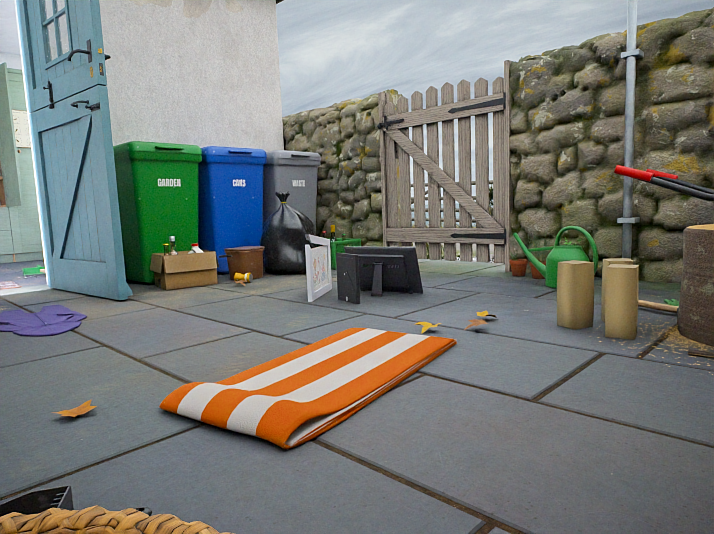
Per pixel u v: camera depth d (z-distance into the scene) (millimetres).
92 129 2567
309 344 1631
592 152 2643
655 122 2425
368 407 1091
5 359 1588
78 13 2517
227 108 4016
